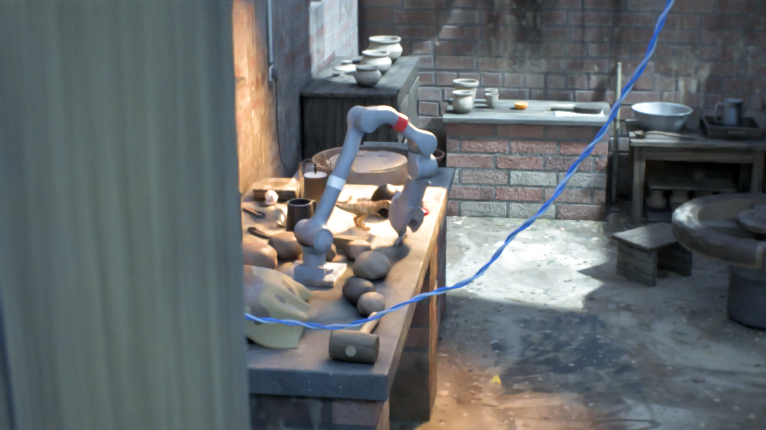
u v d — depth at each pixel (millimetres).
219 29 144
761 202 5362
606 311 5298
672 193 6744
